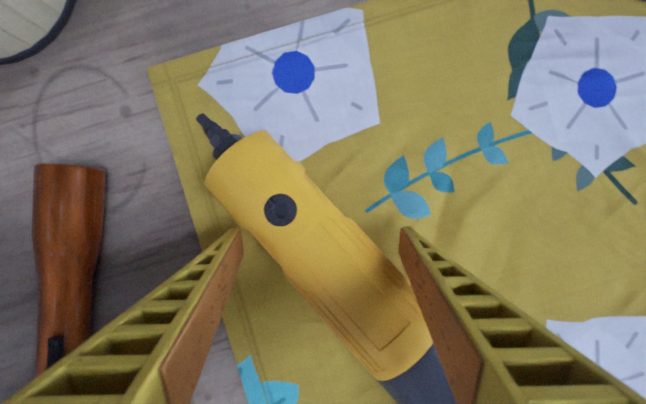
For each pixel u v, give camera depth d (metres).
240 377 0.181
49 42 0.181
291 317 0.181
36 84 0.182
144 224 0.182
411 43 0.183
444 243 0.182
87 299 0.169
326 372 0.180
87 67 0.182
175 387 0.086
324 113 0.182
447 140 0.183
